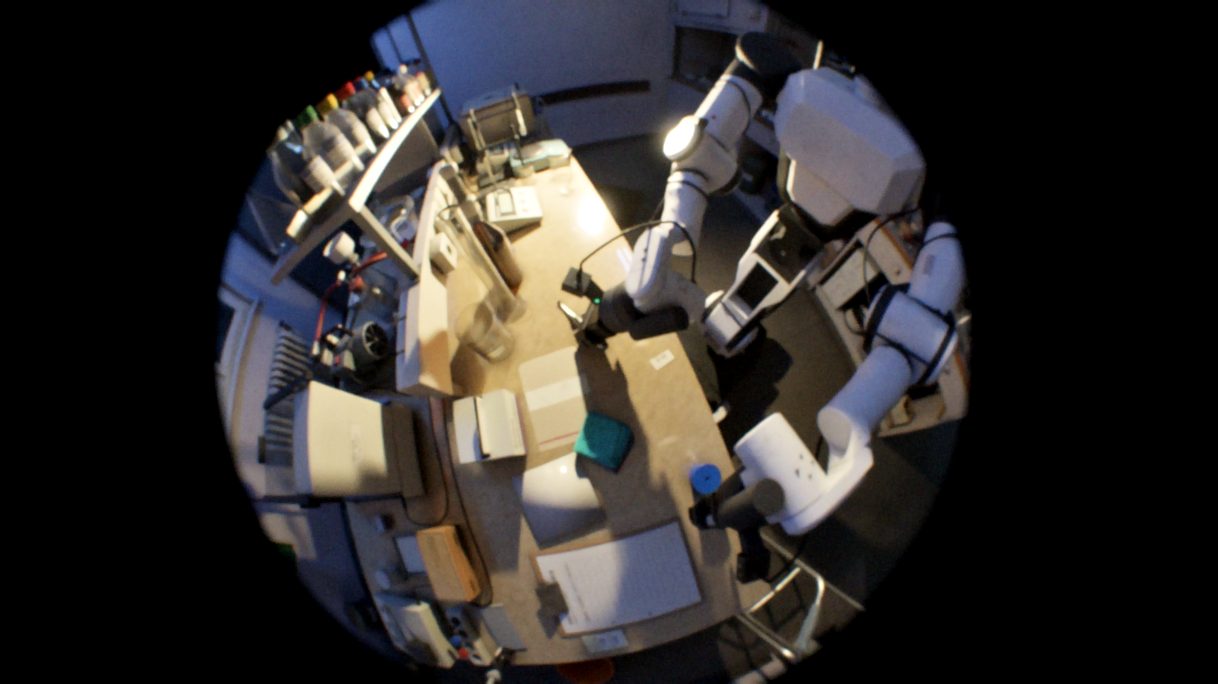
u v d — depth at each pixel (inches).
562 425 20.22
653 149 89.96
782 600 29.04
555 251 27.42
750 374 51.26
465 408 18.47
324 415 10.71
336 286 18.96
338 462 10.48
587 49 53.03
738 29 28.47
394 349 18.18
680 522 16.25
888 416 37.08
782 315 55.94
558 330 23.56
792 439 7.64
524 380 21.97
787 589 30.09
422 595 13.87
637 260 13.89
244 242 23.57
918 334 5.52
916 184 5.28
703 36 47.52
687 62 59.20
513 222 28.19
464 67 46.85
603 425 19.36
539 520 17.08
